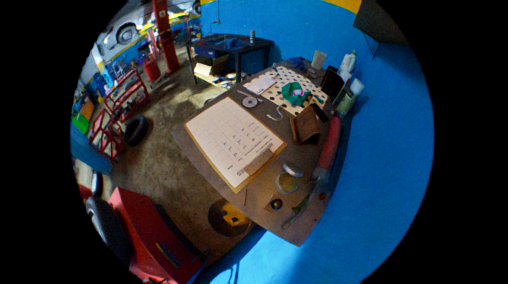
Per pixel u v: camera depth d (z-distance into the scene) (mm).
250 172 322
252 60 1527
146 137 1315
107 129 866
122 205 328
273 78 584
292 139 401
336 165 351
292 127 391
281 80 597
